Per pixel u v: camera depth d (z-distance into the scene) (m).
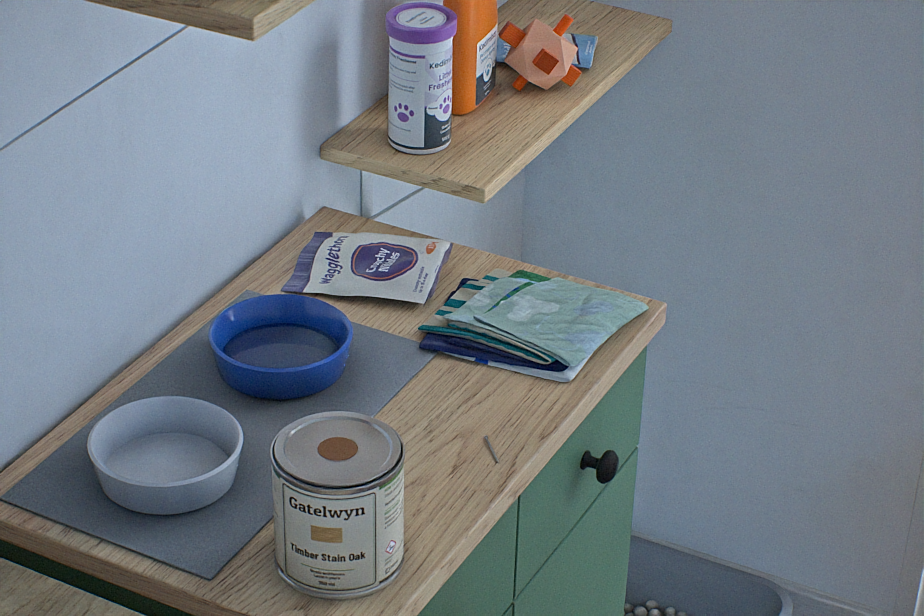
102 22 1.816
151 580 1.719
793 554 2.881
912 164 2.503
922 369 2.636
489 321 2.018
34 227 1.810
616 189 2.727
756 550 2.909
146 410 1.859
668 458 2.904
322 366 1.917
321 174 2.266
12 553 1.814
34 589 1.669
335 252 2.124
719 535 2.927
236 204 2.118
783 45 2.509
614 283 2.802
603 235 2.773
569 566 2.090
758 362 2.753
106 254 1.926
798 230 2.625
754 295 2.705
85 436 1.878
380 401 1.936
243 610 1.685
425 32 2.141
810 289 2.659
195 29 1.956
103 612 1.647
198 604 1.705
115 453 1.845
